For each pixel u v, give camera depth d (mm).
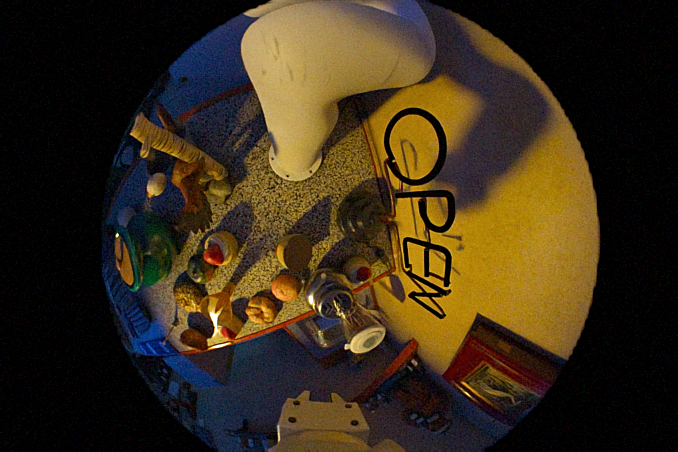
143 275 73
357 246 399
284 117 84
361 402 539
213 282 251
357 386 684
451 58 64
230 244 233
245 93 177
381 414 450
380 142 321
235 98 170
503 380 90
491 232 166
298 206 311
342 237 374
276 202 288
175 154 67
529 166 73
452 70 82
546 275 75
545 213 70
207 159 130
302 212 318
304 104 64
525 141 62
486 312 198
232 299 279
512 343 118
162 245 125
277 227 301
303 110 72
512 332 130
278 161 230
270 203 283
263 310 297
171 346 157
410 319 533
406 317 562
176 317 191
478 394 146
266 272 309
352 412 60
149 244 91
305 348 730
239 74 217
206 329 247
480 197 167
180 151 71
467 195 188
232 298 279
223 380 455
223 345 273
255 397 566
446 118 152
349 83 57
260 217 280
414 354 557
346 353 829
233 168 228
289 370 865
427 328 431
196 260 195
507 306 149
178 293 177
